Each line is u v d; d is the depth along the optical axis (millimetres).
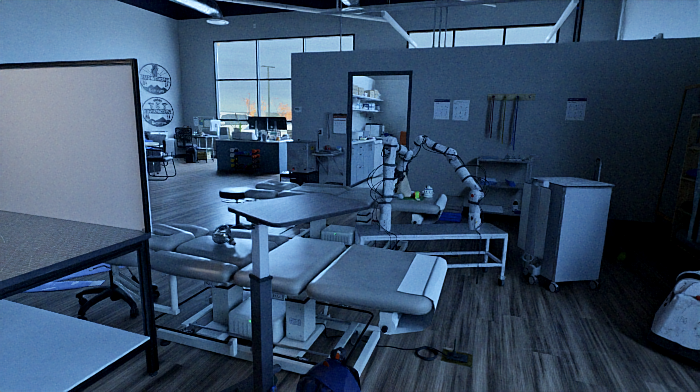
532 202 3218
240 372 2111
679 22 5599
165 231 2570
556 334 2552
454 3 3740
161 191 7031
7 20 7969
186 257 2132
